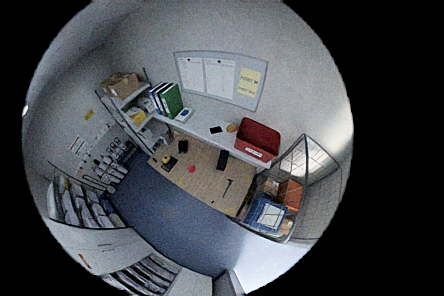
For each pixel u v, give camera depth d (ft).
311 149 1.374
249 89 1.820
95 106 4.246
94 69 3.165
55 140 2.290
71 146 3.398
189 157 4.496
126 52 2.770
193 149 4.692
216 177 3.798
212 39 1.394
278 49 0.792
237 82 1.881
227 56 1.542
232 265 2.335
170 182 6.685
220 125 2.983
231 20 0.851
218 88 2.304
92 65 2.927
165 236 4.465
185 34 1.528
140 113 3.852
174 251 3.728
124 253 1.914
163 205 5.789
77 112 3.334
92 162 5.029
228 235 3.993
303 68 0.645
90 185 5.036
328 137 0.728
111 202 6.019
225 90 2.229
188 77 2.539
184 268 2.538
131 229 4.341
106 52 3.153
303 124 1.318
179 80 2.787
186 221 5.011
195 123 3.178
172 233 4.583
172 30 1.530
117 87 2.640
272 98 1.599
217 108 2.859
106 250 1.317
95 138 4.828
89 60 2.594
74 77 2.336
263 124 2.220
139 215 5.424
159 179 6.910
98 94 4.116
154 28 1.588
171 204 5.784
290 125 1.634
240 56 1.387
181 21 1.248
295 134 1.640
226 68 1.774
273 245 2.291
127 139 7.229
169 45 1.950
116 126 6.035
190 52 1.881
